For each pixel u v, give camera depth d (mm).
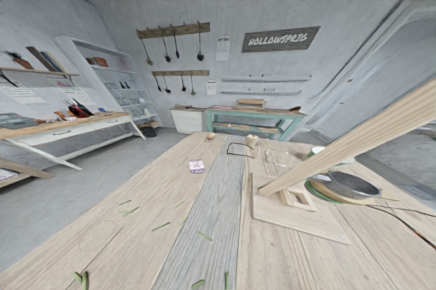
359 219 252
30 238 767
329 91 1487
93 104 1684
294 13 1072
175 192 307
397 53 1572
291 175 185
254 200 274
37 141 1036
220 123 2203
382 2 920
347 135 112
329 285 164
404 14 932
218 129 2622
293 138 2528
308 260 189
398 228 236
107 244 203
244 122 2264
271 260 187
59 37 1163
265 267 180
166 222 237
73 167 1336
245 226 234
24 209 946
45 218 885
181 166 412
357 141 104
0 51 980
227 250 198
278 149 549
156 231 222
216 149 536
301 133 2848
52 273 169
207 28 1298
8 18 972
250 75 1530
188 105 2094
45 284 160
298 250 200
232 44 1364
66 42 1186
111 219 241
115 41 1675
